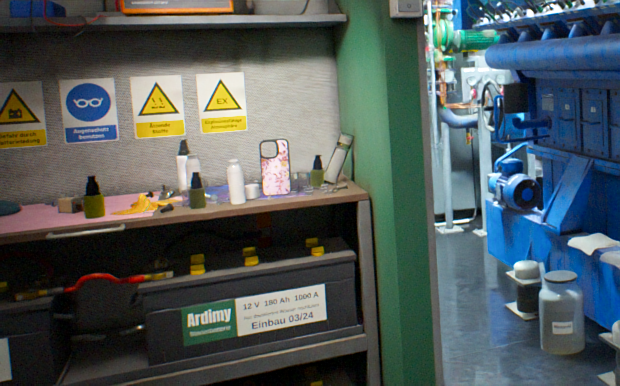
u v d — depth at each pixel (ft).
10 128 6.057
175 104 6.590
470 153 16.245
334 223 7.217
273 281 5.789
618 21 7.644
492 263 12.855
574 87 10.268
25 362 5.087
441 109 15.138
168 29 6.496
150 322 5.418
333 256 6.025
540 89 11.234
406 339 5.470
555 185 11.283
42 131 6.157
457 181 16.149
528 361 8.657
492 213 12.042
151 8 5.726
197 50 6.644
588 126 9.798
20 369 5.076
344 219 7.204
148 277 5.501
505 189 11.136
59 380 5.260
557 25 9.011
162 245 6.616
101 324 6.440
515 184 10.979
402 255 5.416
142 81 6.463
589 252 8.832
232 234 6.873
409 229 5.428
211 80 6.709
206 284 5.572
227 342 5.665
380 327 6.130
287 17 6.135
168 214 5.425
